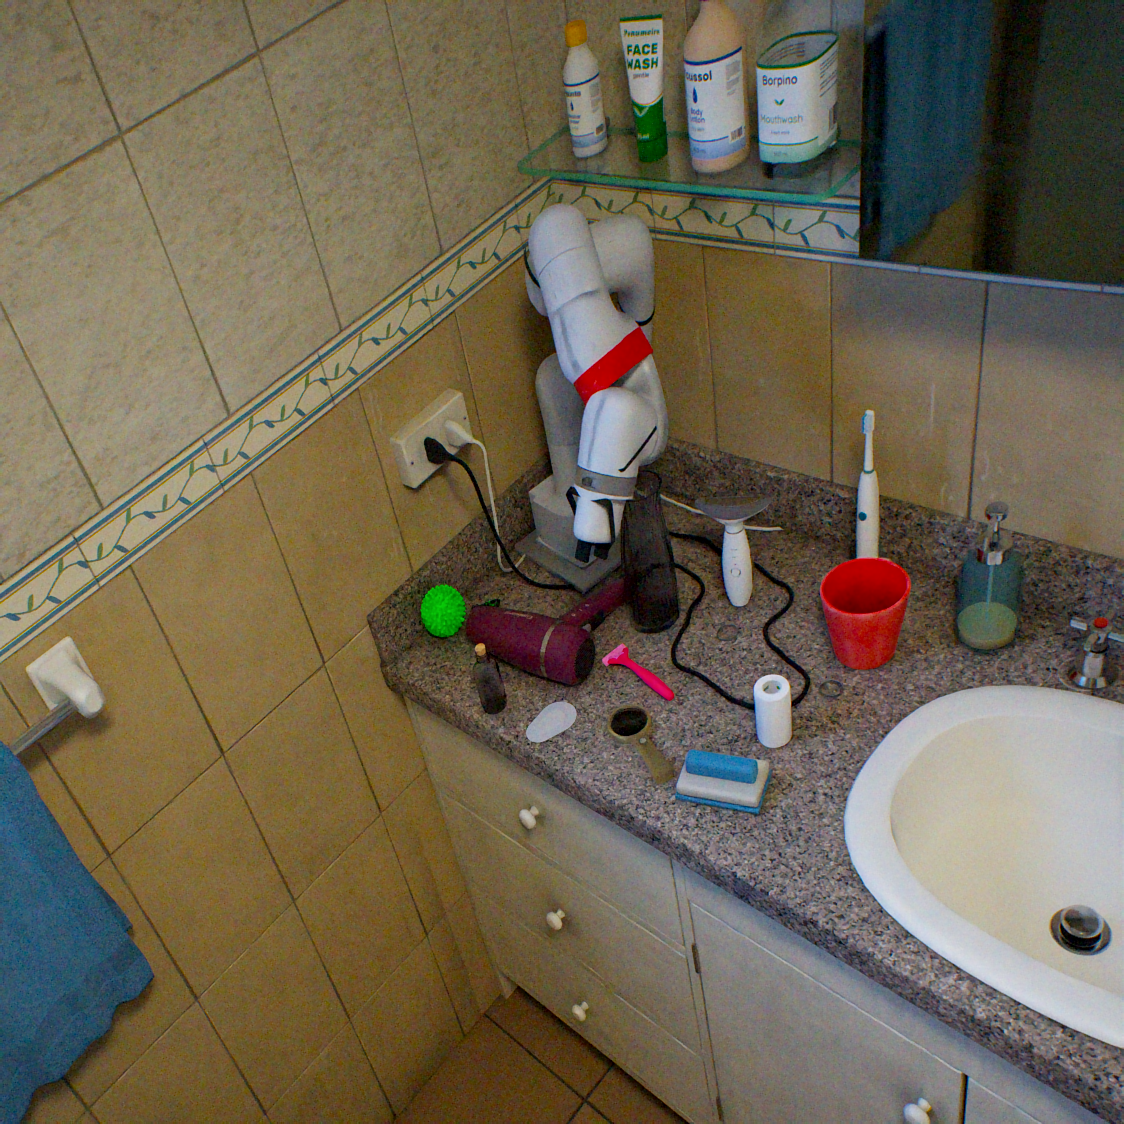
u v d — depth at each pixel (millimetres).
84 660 1401
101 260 1262
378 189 1485
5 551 1289
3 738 1360
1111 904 1316
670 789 1426
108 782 1482
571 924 1827
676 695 1536
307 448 1534
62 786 1437
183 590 1468
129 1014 1637
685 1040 1744
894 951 1196
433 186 1545
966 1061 1222
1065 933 1307
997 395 1362
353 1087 2070
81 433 1307
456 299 1636
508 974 2211
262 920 1764
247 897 1725
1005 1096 1206
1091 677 1352
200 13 1256
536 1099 2145
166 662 1485
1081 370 1276
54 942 1400
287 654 1624
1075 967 1277
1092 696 1337
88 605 1381
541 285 1379
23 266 1207
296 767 1709
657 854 1474
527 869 1836
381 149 1469
